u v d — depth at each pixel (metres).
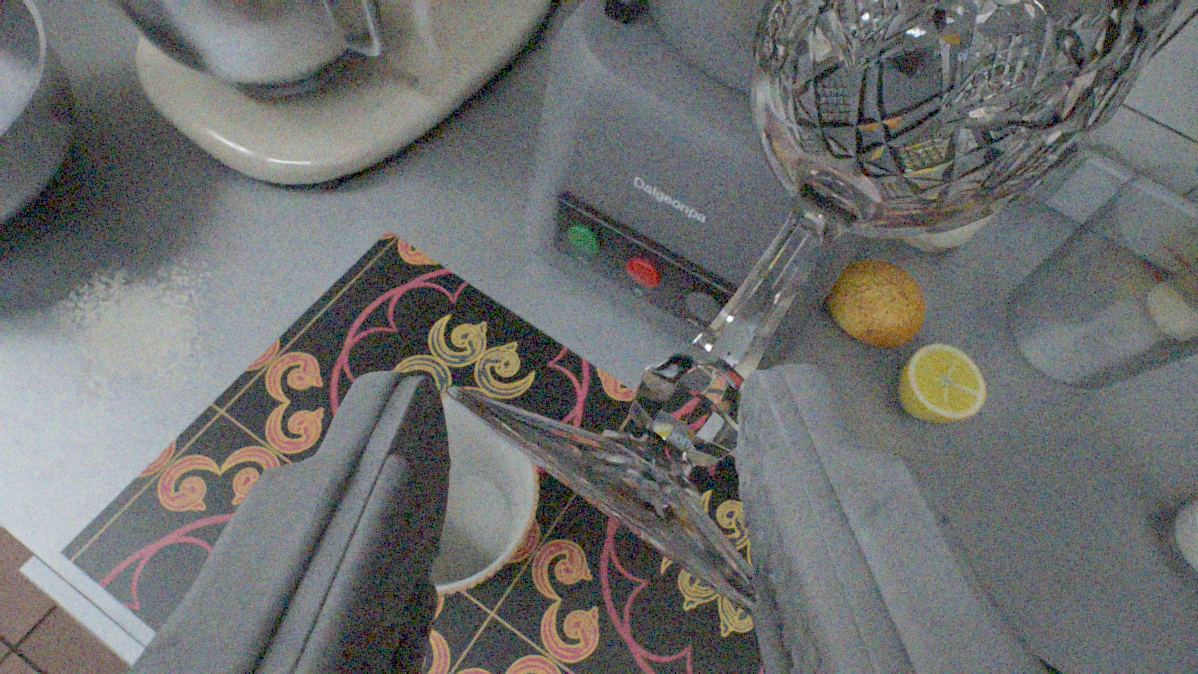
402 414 0.092
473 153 0.578
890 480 0.077
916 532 0.070
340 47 0.490
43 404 0.456
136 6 0.414
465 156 0.576
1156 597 0.476
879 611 0.063
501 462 0.412
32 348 0.471
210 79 0.538
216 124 0.523
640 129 0.367
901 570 0.066
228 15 0.417
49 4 0.600
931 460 0.502
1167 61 0.495
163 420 0.459
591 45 0.368
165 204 0.528
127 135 0.551
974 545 0.479
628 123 0.368
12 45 0.530
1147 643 0.462
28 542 0.420
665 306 0.467
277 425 0.464
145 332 0.483
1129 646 0.460
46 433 0.448
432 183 0.561
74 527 0.426
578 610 0.434
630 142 0.375
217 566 0.068
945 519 0.072
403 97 0.550
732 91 0.364
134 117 0.559
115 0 0.417
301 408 0.471
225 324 0.492
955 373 0.490
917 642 0.059
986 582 0.469
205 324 0.491
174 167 0.543
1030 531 0.487
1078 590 0.473
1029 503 0.496
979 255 0.586
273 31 0.438
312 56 0.477
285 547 0.069
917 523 0.072
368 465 0.082
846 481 0.077
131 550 0.423
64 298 0.488
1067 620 0.463
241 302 0.501
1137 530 0.495
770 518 0.092
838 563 0.068
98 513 0.431
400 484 0.081
